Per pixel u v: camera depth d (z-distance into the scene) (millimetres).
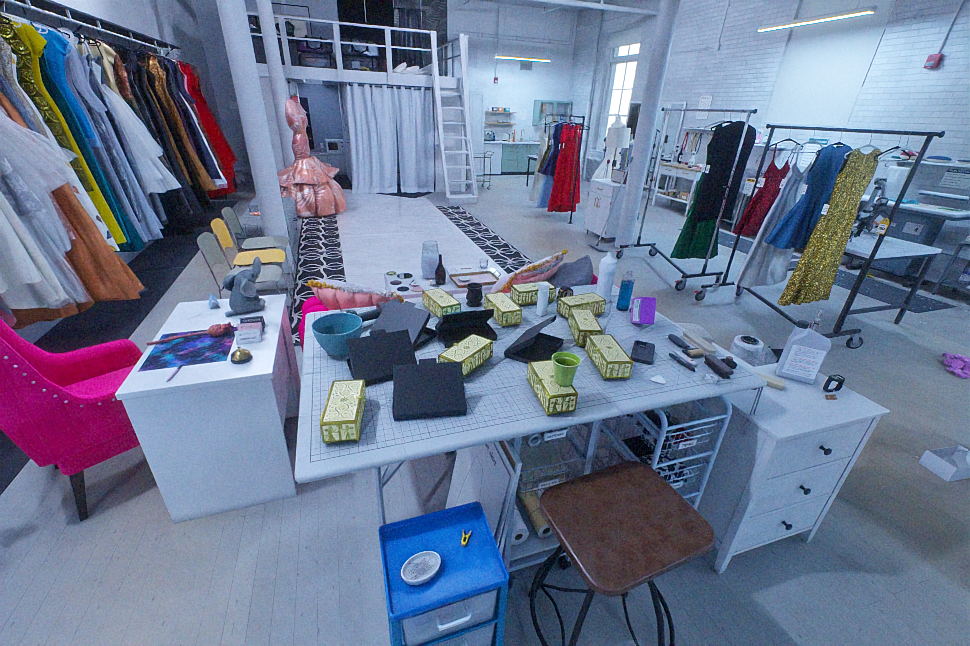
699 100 8558
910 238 5269
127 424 2034
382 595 1783
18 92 2932
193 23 9321
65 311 3297
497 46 11773
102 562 1876
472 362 1554
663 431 1568
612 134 6789
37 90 3124
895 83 5695
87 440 1935
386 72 8749
